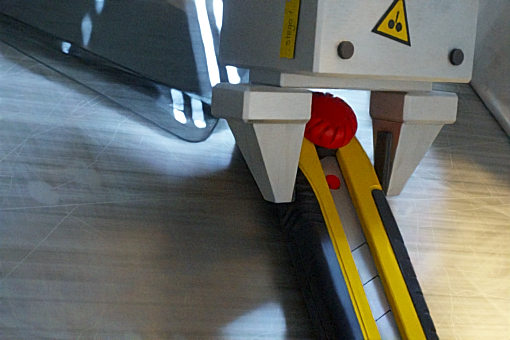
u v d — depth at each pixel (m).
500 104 0.434
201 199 0.344
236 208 0.347
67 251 0.310
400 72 0.322
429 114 0.359
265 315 0.320
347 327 0.305
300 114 0.321
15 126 0.337
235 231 0.340
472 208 0.391
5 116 0.339
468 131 0.424
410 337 0.311
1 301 0.290
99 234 0.319
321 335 0.314
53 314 0.293
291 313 0.324
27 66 0.359
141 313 0.304
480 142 0.421
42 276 0.301
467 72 0.342
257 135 0.316
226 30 0.339
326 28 0.300
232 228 0.340
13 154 0.329
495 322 0.353
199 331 0.307
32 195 0.320
